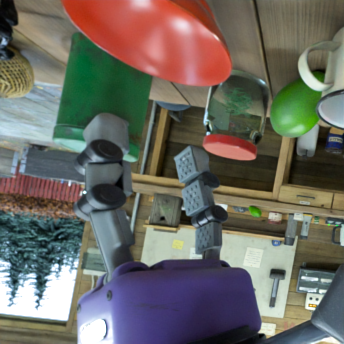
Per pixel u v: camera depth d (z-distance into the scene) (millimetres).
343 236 1919
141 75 341
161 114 1944
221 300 118
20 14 290
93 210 110
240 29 269
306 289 1934
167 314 97
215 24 208
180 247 2010
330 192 1586
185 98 447
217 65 263
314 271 1935
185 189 161
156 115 2026
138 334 88
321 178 2089
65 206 8069
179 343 96
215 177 166
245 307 127
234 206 1904
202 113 2043
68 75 309
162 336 92
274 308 2046
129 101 333
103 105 313
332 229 1942
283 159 1585
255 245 2039
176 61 272
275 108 331
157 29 251
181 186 1561
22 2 272
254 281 2039
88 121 308
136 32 247
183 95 433
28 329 1982
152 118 2001
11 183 6882
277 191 1583
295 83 318
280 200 1569
